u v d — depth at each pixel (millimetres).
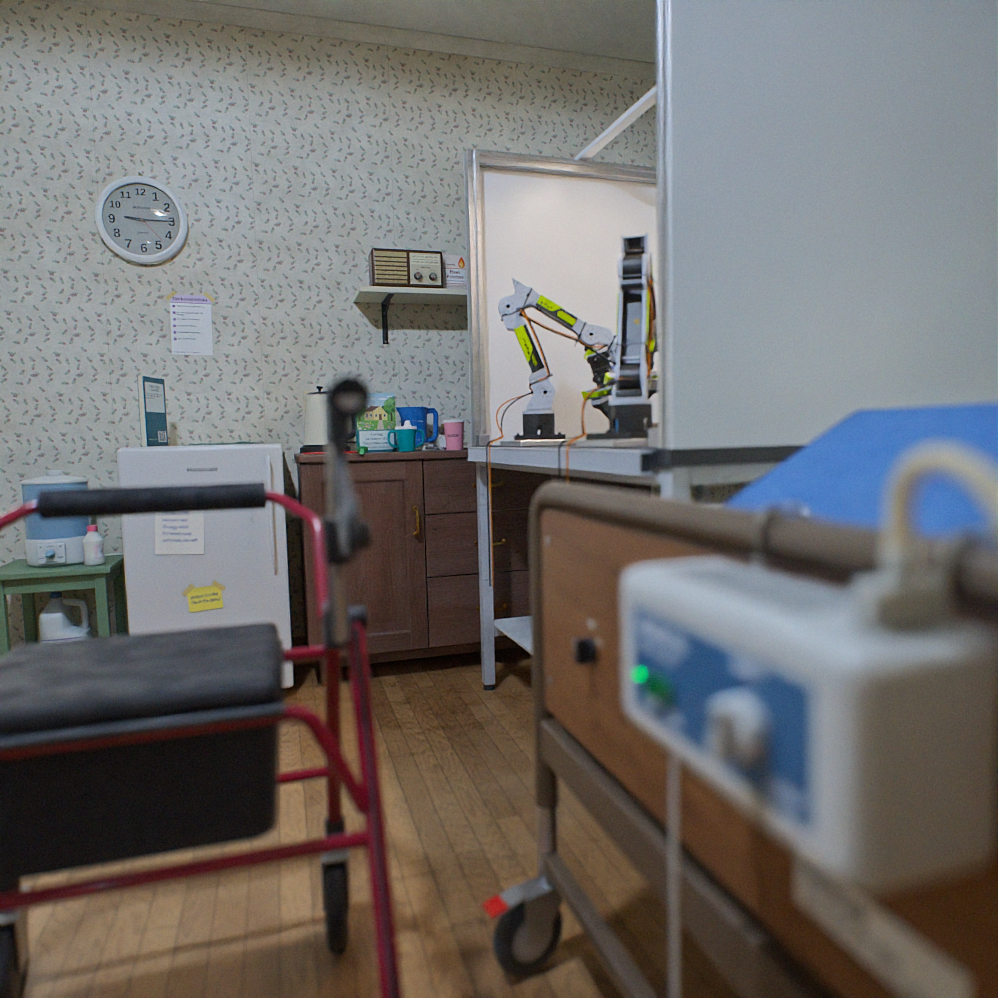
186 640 979
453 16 2725
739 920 656
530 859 1473
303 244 2795
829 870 374
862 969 512
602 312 2538
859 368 1375
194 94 2650
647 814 842
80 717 756
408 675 2637
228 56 2673
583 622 963
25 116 2505
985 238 1450
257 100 2711
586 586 948
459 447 2619
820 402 1353
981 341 1466
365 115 2825
